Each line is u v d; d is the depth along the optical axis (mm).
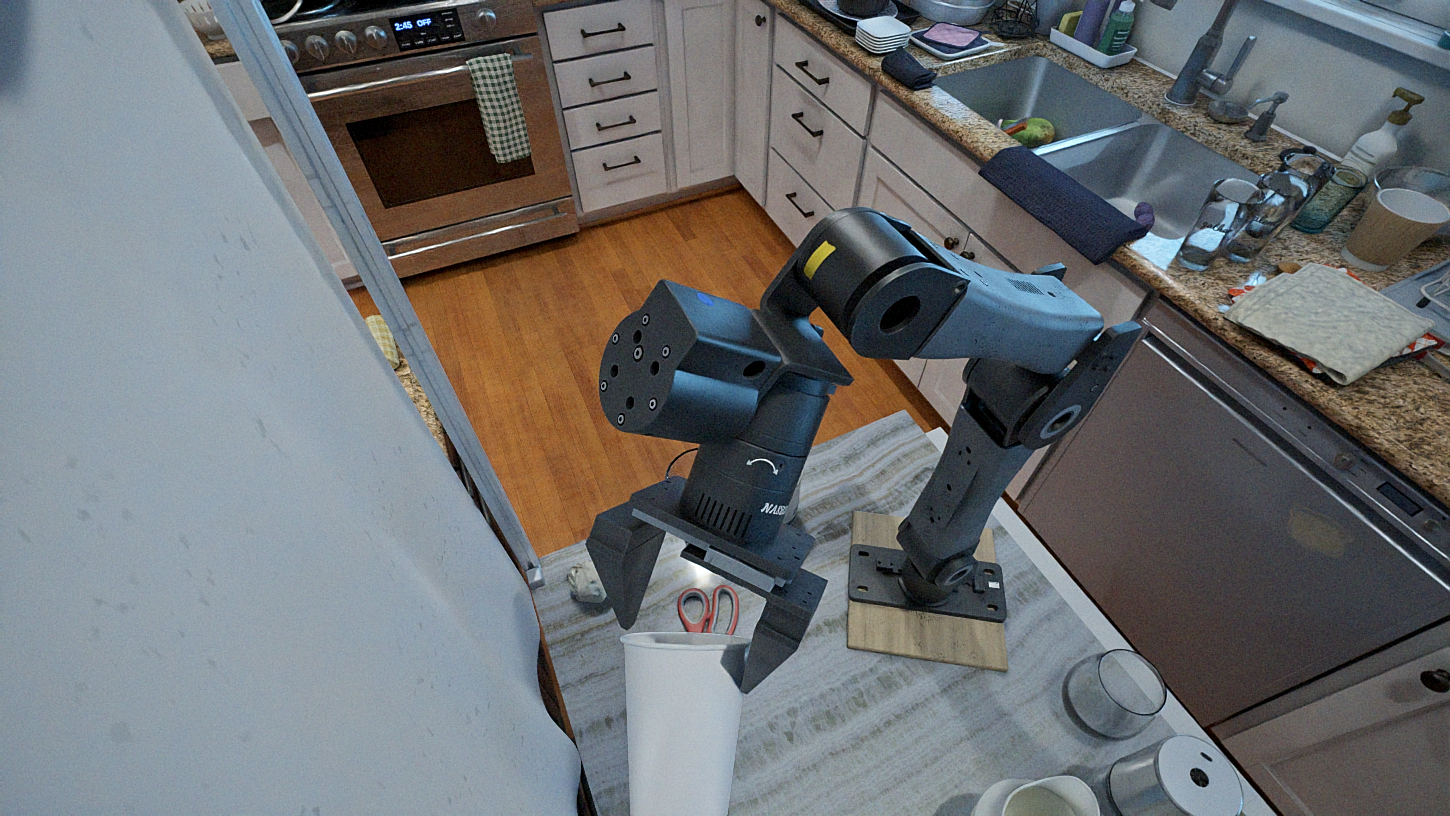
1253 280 1130
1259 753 1299
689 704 396
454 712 353
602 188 2573
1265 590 1171
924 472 938
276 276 304
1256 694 1256
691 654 400
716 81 2467
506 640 630
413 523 429
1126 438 1344
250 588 192
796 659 769
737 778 690
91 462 144
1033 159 1361
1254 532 1154
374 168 2511
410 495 431
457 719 355
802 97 2076
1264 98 1353
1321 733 1164
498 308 2439
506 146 2158
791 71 2085
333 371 346
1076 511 1548
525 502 1902
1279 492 1090
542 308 2439
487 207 2389
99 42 214
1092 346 446
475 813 307
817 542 867
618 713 731
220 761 143
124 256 185
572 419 2099
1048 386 486
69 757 107
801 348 344
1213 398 1143
